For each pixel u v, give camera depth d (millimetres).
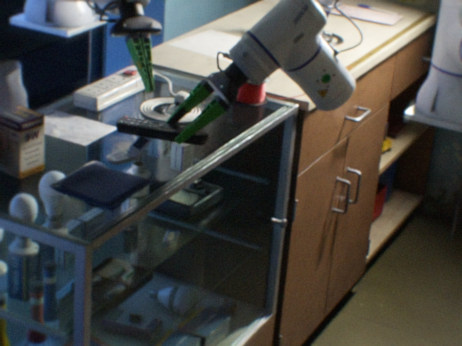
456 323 3368
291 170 2642
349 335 3251
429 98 2458
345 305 3416
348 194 2936
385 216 3833
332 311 3375
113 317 2619
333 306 3231
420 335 3284
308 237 2840
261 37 2044
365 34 3125
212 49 2863
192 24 3541
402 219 3827
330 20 3239
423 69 3481
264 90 2494
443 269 3698
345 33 3118
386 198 3934
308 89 2128
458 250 3843
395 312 3401
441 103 2450
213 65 2736
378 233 3700
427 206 4091
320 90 2122
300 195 2694
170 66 2700
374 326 3311
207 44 2902
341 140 2891
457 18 2365
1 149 2009
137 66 2133
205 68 2708
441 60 2426
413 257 3764
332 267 3115
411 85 3902
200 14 3575
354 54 2928
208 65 2732
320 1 2193
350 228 3182
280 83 2645
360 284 3552
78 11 2896
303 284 2905
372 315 3372
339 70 2124
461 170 3975
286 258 2736
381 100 3133
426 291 3544
